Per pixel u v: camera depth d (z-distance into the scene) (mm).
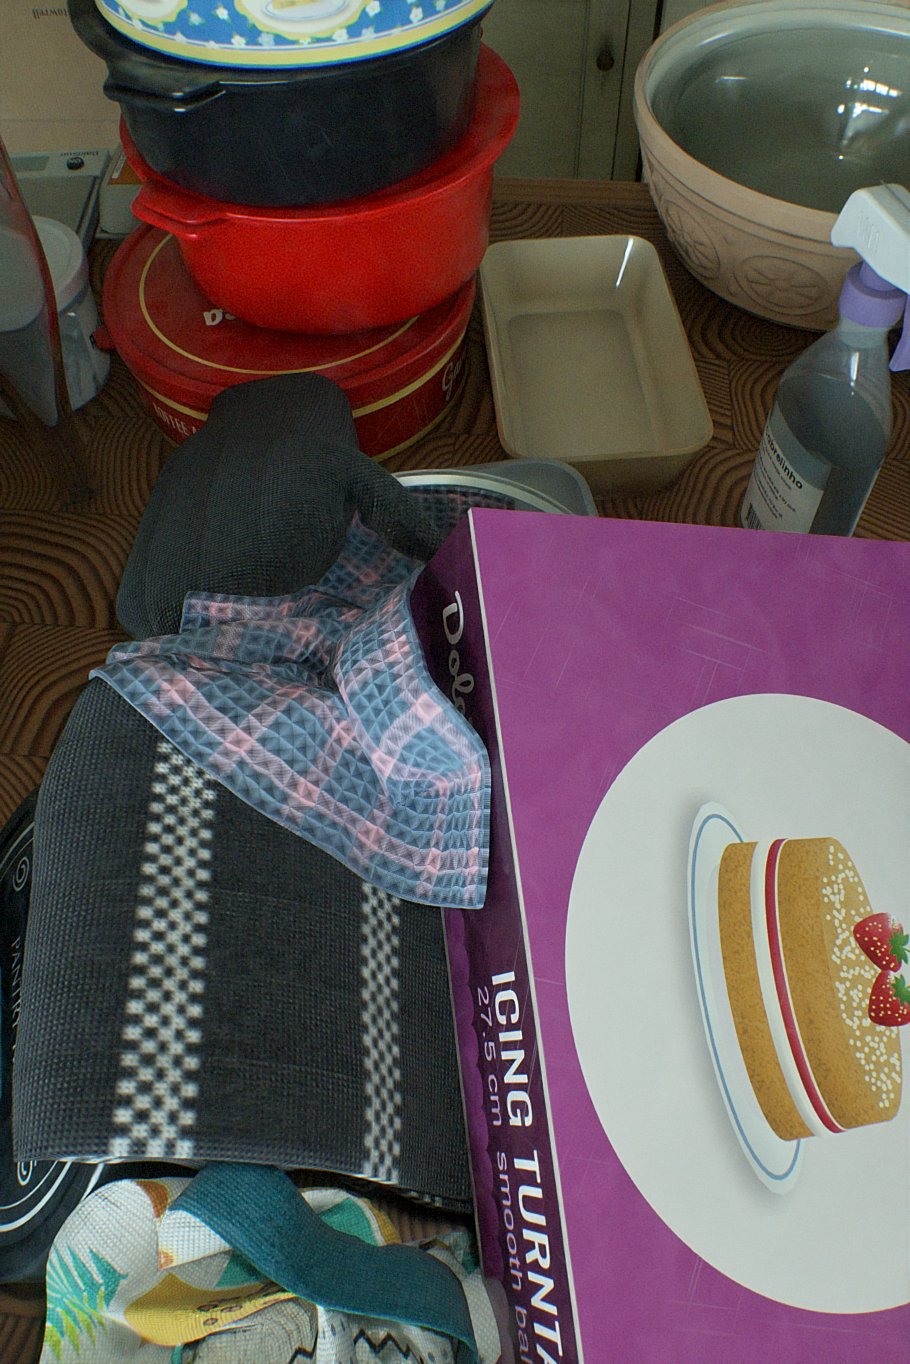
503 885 392
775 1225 369
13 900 520
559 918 379
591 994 373
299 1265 366
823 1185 381
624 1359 335
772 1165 376
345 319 734
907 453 810
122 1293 378
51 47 2162
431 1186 403
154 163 657
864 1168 389
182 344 756
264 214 650
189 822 405
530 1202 367
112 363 881
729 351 875
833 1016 406
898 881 438
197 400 734
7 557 770
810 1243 371
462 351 811
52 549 773
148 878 385
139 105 568
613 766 408
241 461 593
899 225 520
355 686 429
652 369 843
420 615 477
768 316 830
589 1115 358
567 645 419
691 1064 378
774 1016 396
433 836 437
